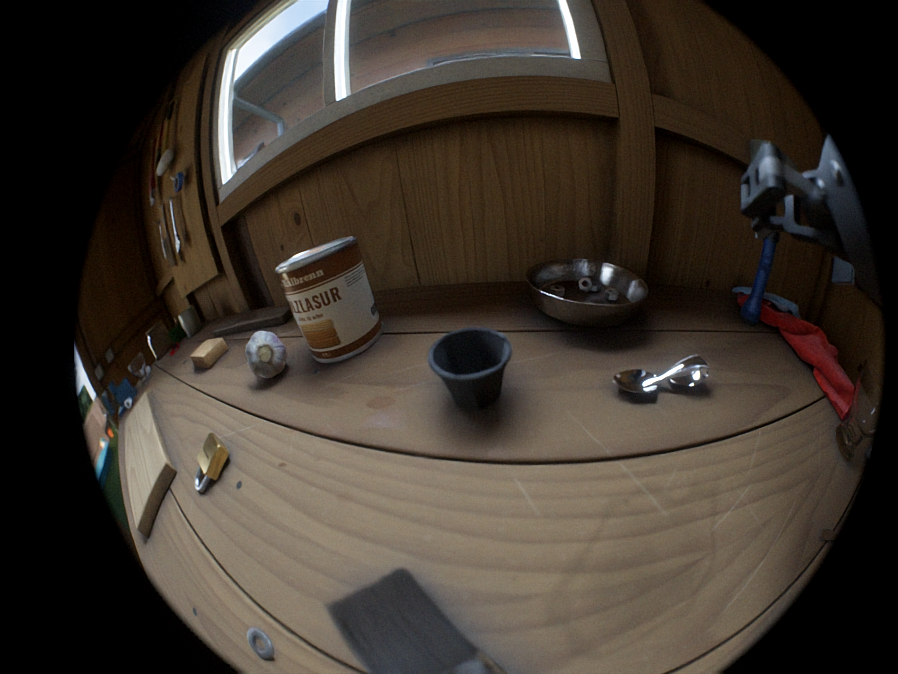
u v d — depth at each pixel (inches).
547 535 3.89
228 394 8.08
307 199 14.05
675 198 11.21
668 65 5.13
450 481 5.18
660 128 7.87
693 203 10.97
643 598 2.19
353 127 9.85
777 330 7.65
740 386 5.68
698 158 8.91
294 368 9.47
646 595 2.22
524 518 4.28
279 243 16.29
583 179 12.06
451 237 15.41
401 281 17.67
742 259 11.82
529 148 11.43
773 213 2.21
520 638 2.12
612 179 11.66
